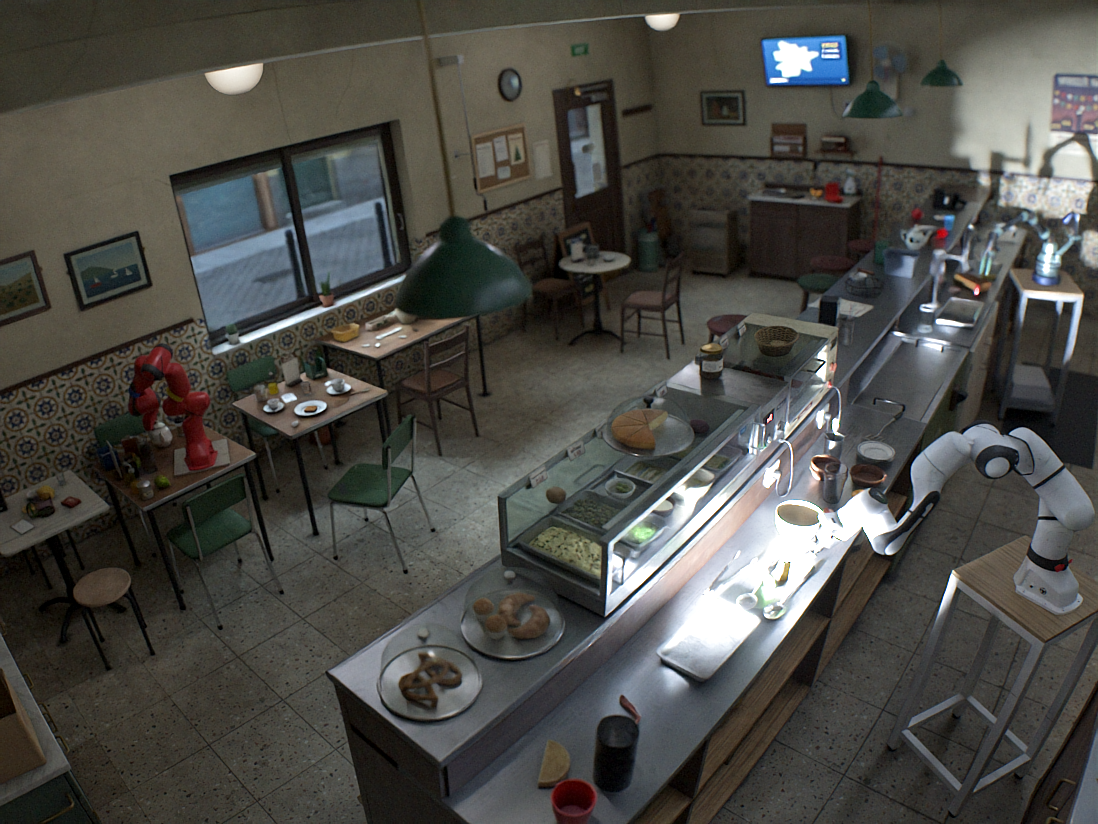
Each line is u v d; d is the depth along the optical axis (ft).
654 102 24.374
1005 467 5.026
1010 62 14.493
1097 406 11.478
